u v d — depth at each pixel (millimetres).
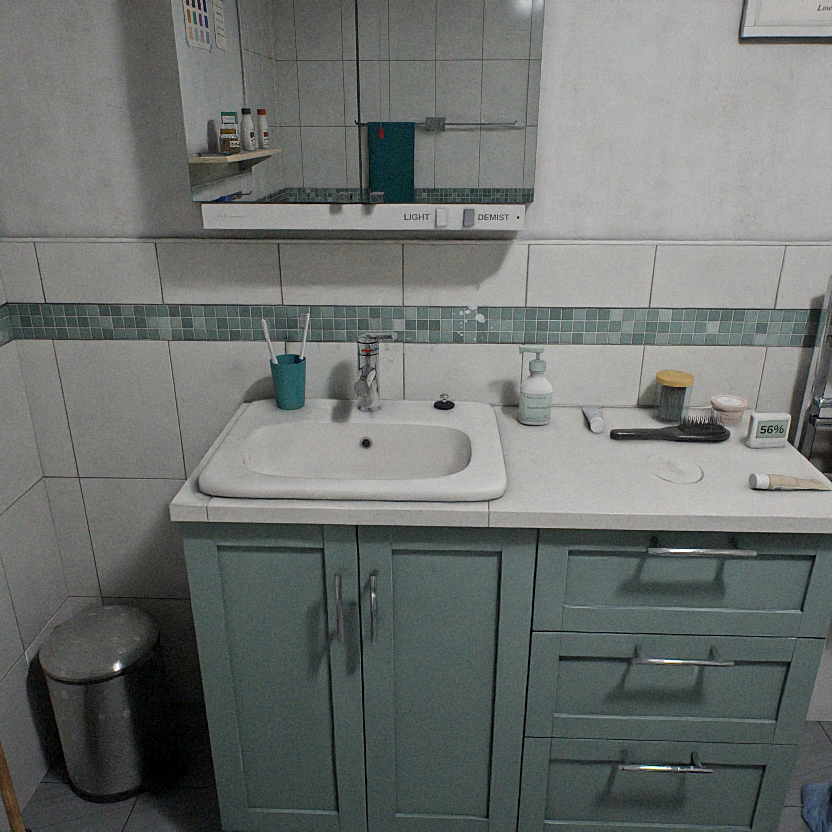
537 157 1420
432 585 1259
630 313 1516
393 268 1500
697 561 1221
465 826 1457
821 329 1447
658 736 1353
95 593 1830
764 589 1236
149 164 1453
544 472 1295
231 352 1581
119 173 1461
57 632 1640
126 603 1837
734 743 1353
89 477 1711
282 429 1448
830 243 1447
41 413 1653
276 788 1450
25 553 1643
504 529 1203
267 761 1424
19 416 1612
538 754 1380
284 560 1252
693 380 1473
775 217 1444
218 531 1226
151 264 1517
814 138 1388
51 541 1752
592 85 1369
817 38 1326
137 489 1716
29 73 1399
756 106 1371
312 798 1456
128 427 1657
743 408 1471
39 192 1481
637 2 1316
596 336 1537
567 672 1316
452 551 1232
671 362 1551
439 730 1378
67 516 1750
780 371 1550
